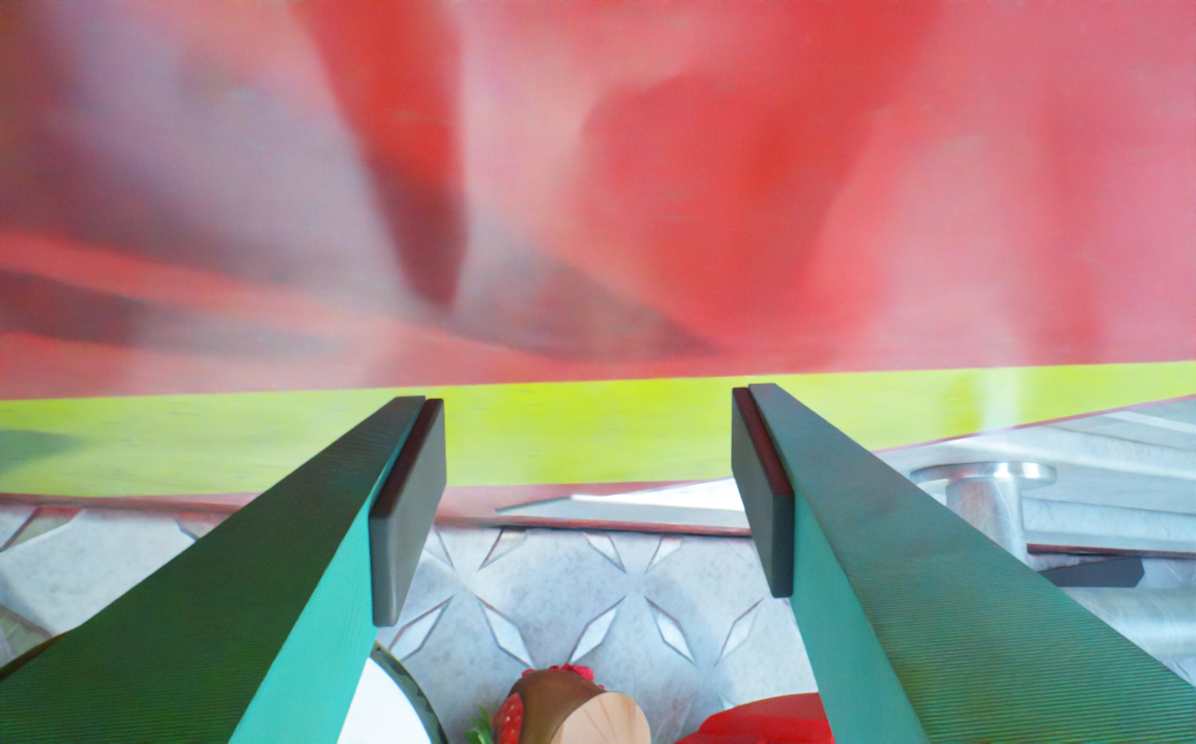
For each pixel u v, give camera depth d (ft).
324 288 0.335
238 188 0.259
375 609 0.301
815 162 0.251
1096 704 0.200
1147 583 1.778
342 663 0.267
